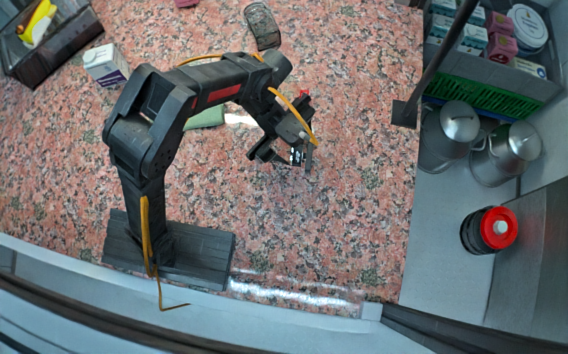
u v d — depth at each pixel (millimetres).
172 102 447
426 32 1279
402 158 879
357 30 946
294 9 962
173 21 965
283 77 739
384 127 894
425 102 1735
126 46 956
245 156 888
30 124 923
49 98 936
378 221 854
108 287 1605
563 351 191
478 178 1634
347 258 840
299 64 929
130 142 461
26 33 740
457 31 532
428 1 1067
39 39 790
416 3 948
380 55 930
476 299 1559
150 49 950
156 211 604
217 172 882
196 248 811
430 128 1435
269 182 875
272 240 851
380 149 884
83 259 850
